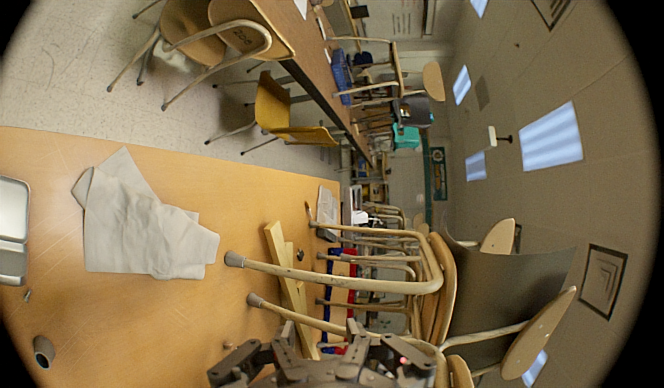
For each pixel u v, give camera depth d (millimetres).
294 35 683
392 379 80
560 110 991
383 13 2979
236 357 104
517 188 2044
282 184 600
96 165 152
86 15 277
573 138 879
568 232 983
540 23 793
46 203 86
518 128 1868
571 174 964
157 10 653
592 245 647
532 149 1620
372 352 126
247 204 446
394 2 2645
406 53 3847
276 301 528
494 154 2699
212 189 350
